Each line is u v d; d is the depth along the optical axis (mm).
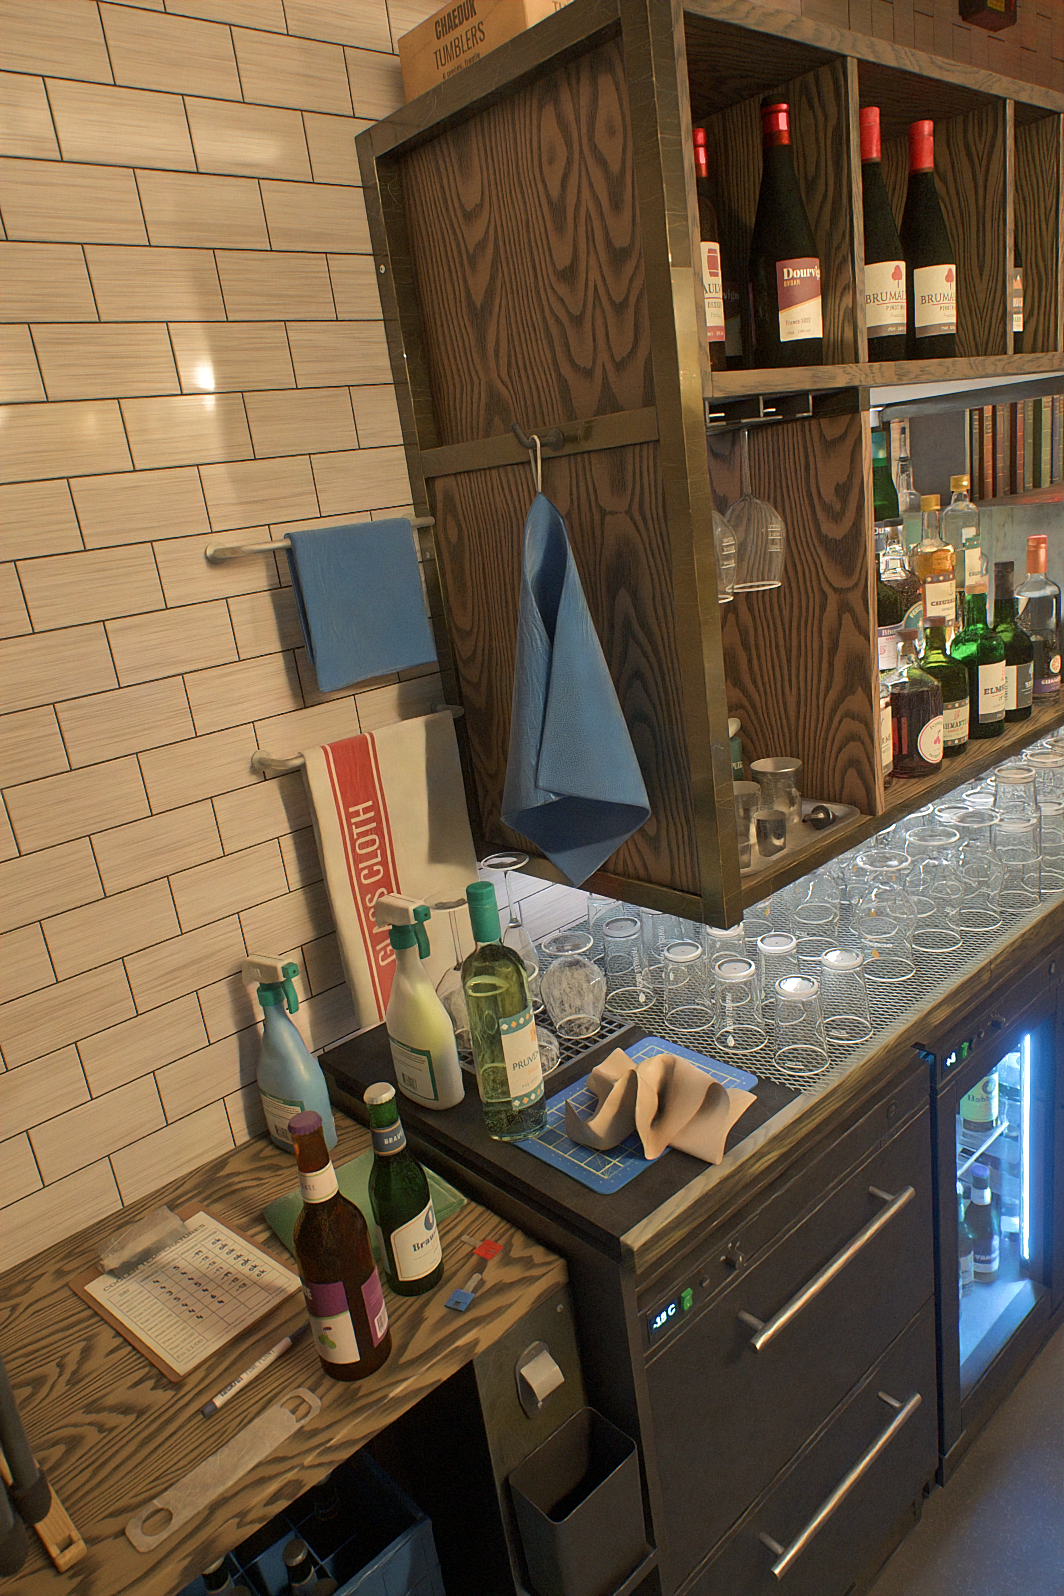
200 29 1172
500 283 1247
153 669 1233
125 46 1123
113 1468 931
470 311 1298
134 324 1168
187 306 1203
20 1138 1203
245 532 1286
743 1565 1299
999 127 1429
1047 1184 1842
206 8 1174
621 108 1055
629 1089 1151
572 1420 1137
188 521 1237
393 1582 1208
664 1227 1047
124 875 1243
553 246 1172
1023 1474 1776
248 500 1283
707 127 1323
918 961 1488
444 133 1238
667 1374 1135
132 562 1201
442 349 1356
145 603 1217
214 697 1288
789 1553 1285
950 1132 1530
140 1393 1008
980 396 1959
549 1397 1111
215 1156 1373
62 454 1136
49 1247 1237
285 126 1252
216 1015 1347
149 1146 1310
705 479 1102
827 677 1429
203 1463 921
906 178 1537
